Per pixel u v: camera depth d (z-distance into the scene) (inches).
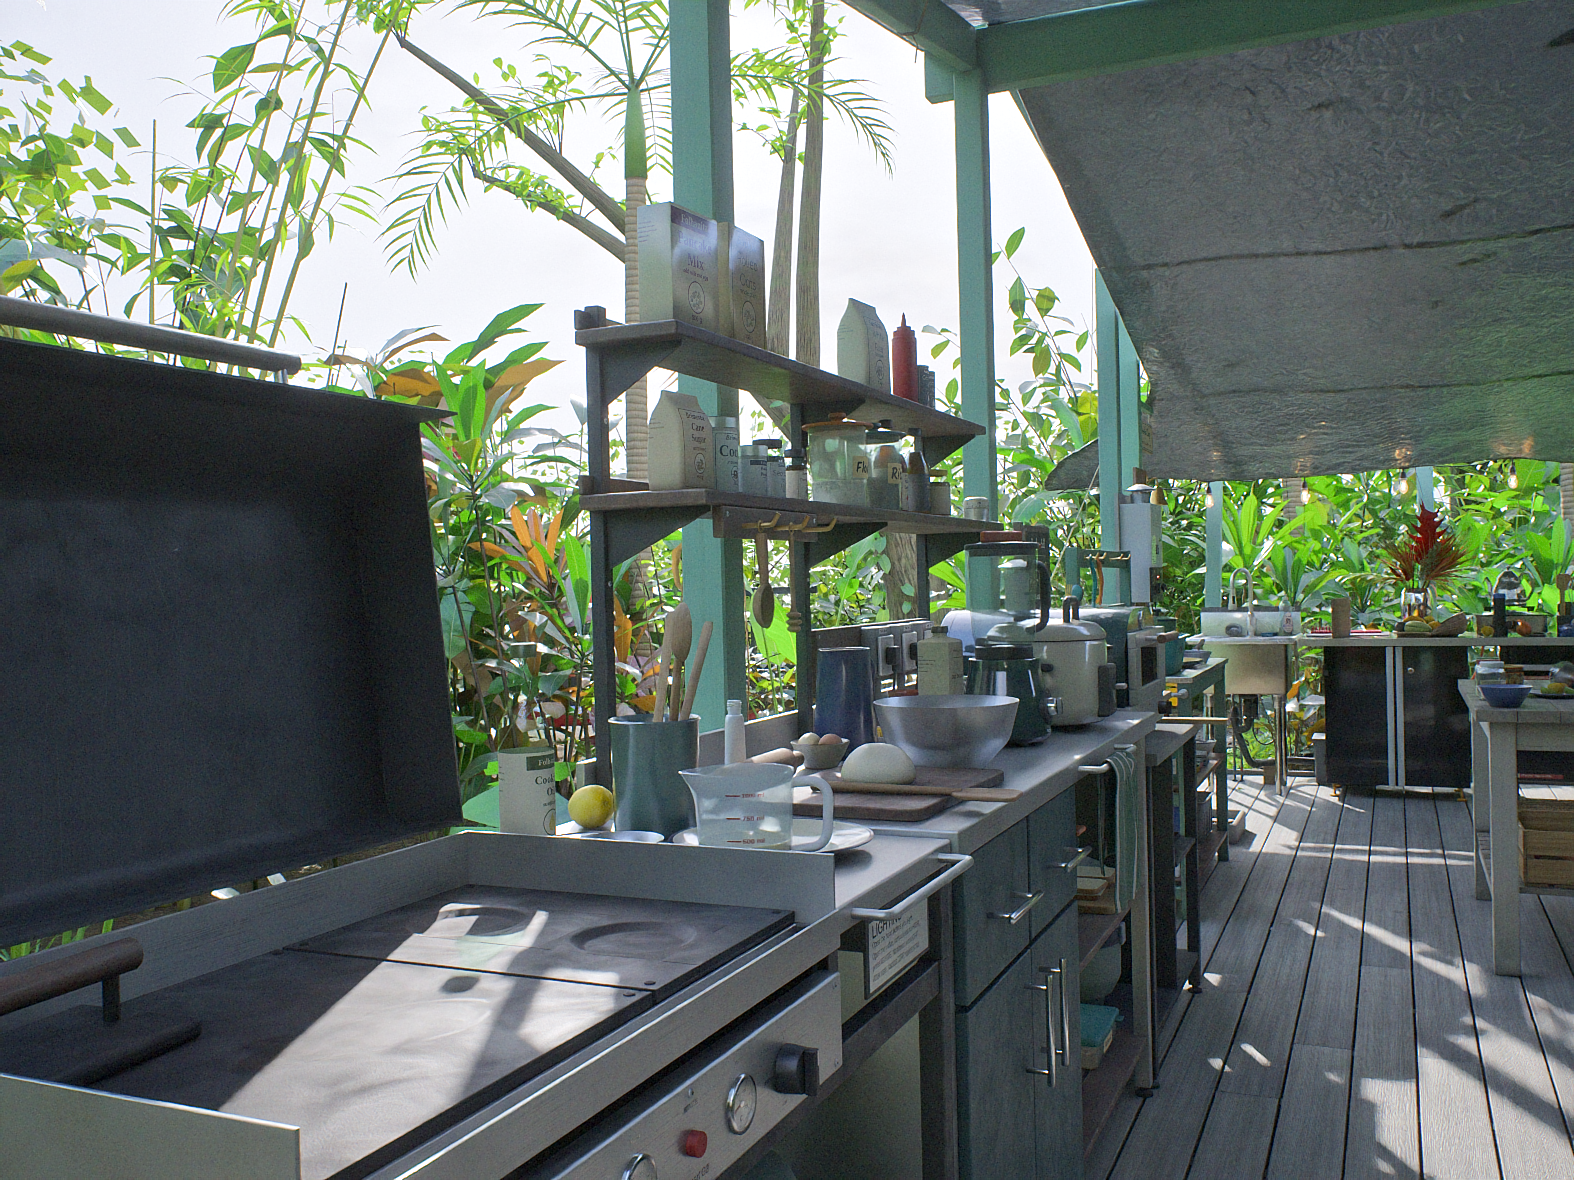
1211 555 341.45
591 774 78.71
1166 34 158.20
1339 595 383.35
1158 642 132.74
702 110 99.28
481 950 49.79
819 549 105.30
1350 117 178.86
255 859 54.94
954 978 71.17
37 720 47.72
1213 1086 127.63
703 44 99.16
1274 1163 110.70
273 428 56.39
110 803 49.95
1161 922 142.95
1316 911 192.08
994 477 167.38
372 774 62.62
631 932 53.03
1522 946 171.92
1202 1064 133.41
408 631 62.55
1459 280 219.06
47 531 49.00
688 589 100.39
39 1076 35.81
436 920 55.66
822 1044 52.20
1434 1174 107.98
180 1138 28.84
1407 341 241.55
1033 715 102.42
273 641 58.14
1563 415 278.14
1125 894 96.99
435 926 54.74
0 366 44.14
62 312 45.54
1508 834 159.30
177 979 46.60
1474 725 196.15
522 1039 39.83
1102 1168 110.56
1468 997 152.20
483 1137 32.90
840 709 97.00
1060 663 110.49
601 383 78.70
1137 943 125.37
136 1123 29.36
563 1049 39.45
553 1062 38.98
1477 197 194.22
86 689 49.64
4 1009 36.61
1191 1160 112.42
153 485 53.21
